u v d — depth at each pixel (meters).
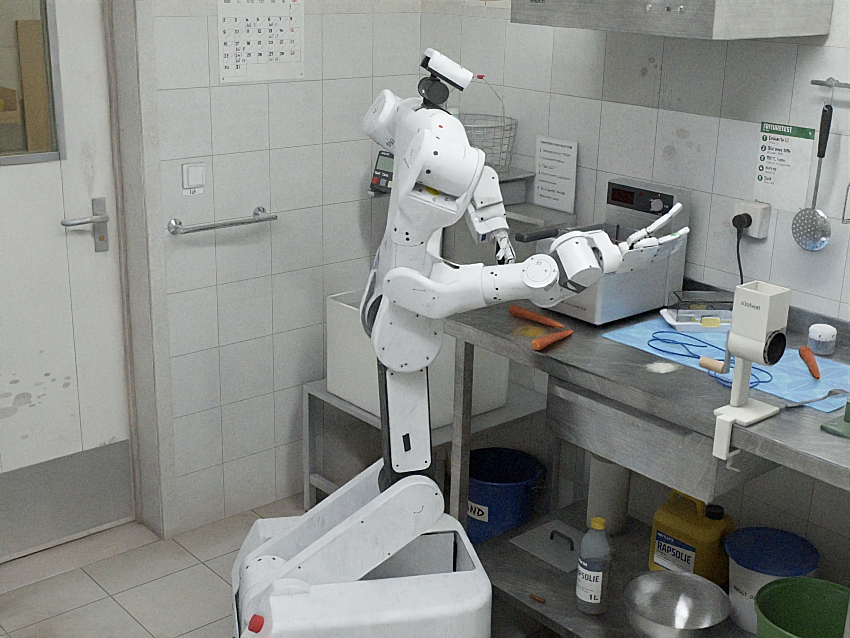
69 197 3.226
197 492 3.594
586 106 3.236
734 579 2.787
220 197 3.376
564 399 2.608
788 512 2.968
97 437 3.481
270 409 3.703
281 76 3.403
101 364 3.427
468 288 2.327
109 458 3.526
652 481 3.310
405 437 2.597
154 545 3.516
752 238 2.897
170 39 3.142
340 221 3.698
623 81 3.119
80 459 3.460
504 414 3.406
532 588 2.957
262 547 2.758
